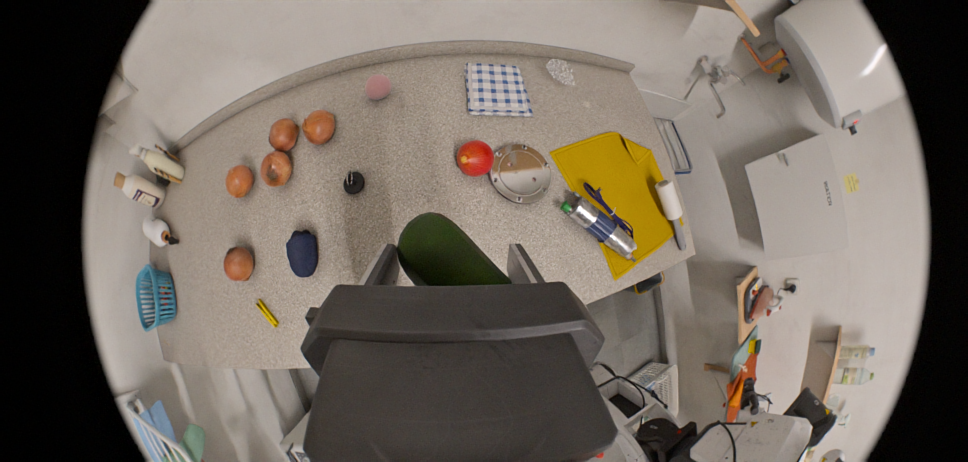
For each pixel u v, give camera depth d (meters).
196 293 0.244
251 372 0.581
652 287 1.306
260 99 0.354
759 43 0.385
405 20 0.377
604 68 0.653
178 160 0.234
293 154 0.382
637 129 0.632
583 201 0.464
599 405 0.050
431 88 0.486
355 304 0.069
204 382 0.273
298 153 0.385
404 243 0.124
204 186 0.285
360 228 0.405
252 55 0.235
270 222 0.350
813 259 0.477
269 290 0.330
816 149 0.343
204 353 0.221
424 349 0.062
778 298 0.634
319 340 0.057
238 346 0.275
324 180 0.397
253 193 0.342
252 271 0.321
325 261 0.377
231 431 0.280
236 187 0.285
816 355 0.377
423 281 0.125
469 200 0.467
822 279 0.419
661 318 1.566
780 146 0.579
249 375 0.558
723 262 1.038
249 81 0.290
